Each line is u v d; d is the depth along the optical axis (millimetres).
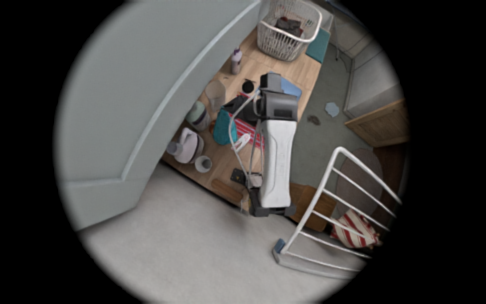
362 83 1421
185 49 148
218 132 720
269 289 212
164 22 95
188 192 580
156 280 132
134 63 98
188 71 174
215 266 232
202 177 735
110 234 154
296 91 785
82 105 70
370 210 1521
